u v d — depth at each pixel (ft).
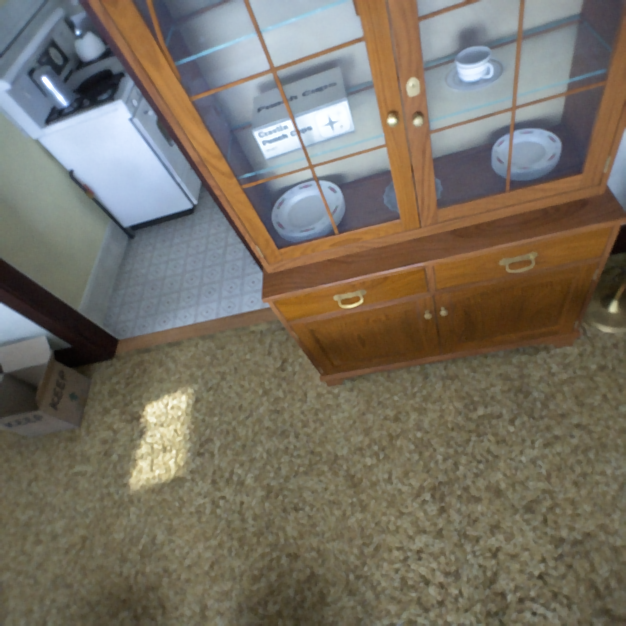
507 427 5.647
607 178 3.861
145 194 9.702
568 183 3.891
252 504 6.111
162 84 2.974
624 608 4.342
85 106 8.029
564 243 4.131
